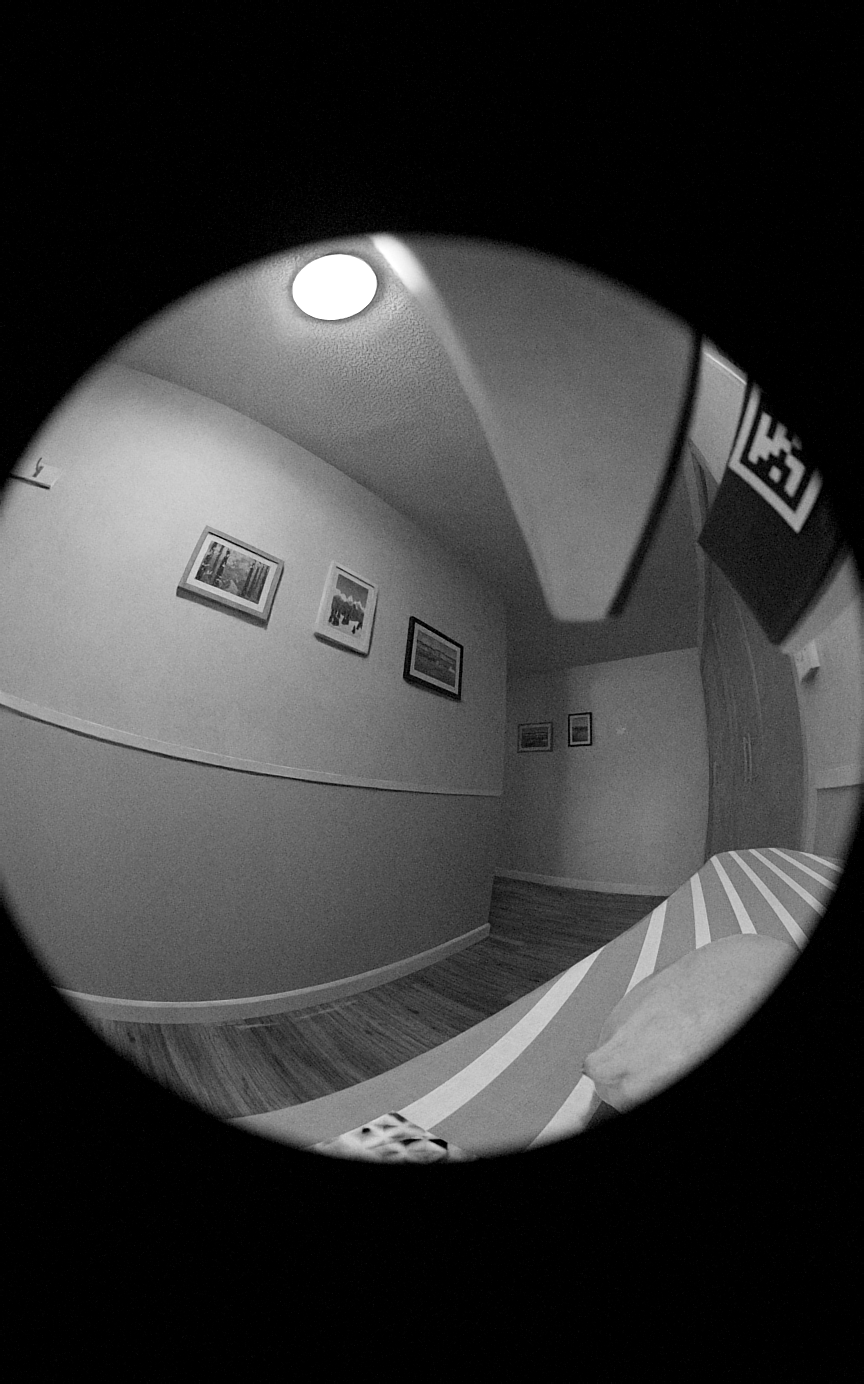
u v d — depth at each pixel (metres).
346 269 0.343
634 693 2.767
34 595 0.440
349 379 0.831
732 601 0.885
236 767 0.890
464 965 1.333
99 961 0.412
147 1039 0.346
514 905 2.285
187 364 0.599
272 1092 0.362
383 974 1.126
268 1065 0.473
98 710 0.605
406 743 1.426
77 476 0.481
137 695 0.697
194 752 0.801
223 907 0.771
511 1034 0.071
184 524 0.803
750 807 0.799
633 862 2.342
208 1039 0.489
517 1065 0.054
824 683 0.264
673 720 2.427
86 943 0.405
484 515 1.525
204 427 0.811
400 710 1.423
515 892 2.639
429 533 1.712
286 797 1.003
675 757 2.338
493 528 1.609
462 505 1.477
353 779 1.198
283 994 0.807
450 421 1.012
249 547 0.960
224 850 0.820
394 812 1.328
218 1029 0.557
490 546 1.756
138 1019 0.401
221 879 0.791
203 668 0.853
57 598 0.503
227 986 0.686
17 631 0.403
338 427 1.058
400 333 0.639
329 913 1.033
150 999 0.478
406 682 1.468
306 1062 0.536
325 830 1.088
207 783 0.822
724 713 1.447
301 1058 0.549
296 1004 0.821
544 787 3.215
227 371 0.698
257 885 0.870
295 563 1.115
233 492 0.929
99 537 0.589
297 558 1.122
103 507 0.582
